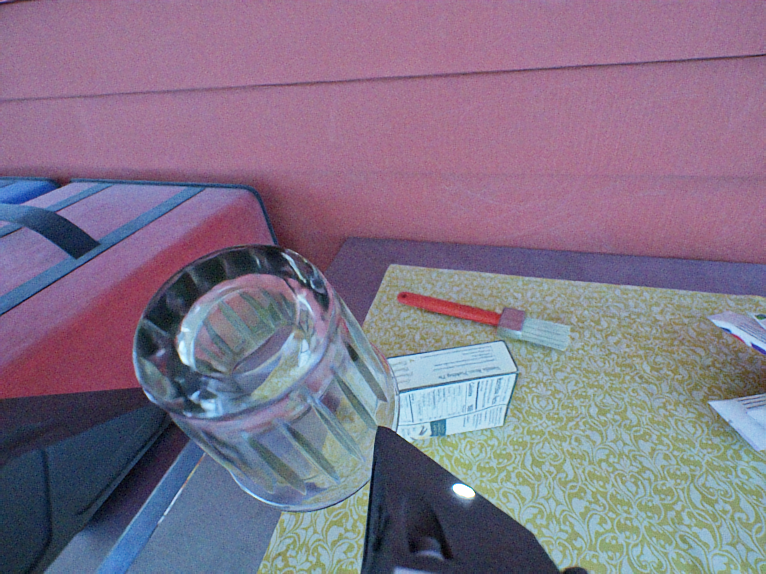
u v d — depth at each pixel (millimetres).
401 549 55
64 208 539
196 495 292
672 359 353
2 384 274
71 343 314
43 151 682
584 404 323
